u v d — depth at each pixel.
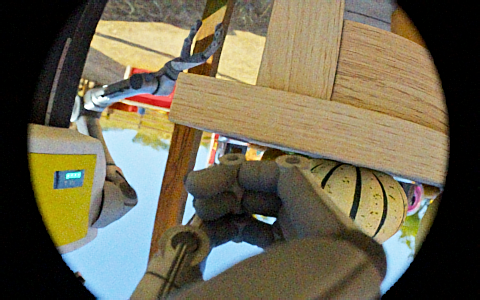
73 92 0.460
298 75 0.139
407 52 0.133
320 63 0.137
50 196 0.302
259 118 0.113
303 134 0.110
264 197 0.095
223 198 0.094
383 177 0.141
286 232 0.078
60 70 0.408
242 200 0.098
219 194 0.094
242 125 0.115
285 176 0.076
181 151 0.744
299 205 0.058
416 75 0.131
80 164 0.359
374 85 0.136
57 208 0.318
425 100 0.130
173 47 1.627
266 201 0.094
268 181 0.083
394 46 0.134
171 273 0.062
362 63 0.138
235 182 0.090
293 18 0.140
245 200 0.097
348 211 0.135
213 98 0.117
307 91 0.138
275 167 0.083
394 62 0.134
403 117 0.133
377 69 0.136
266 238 0.096
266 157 0.353
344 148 0.107
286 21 0.141
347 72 0.139
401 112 0.133
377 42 0.136
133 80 0.504
